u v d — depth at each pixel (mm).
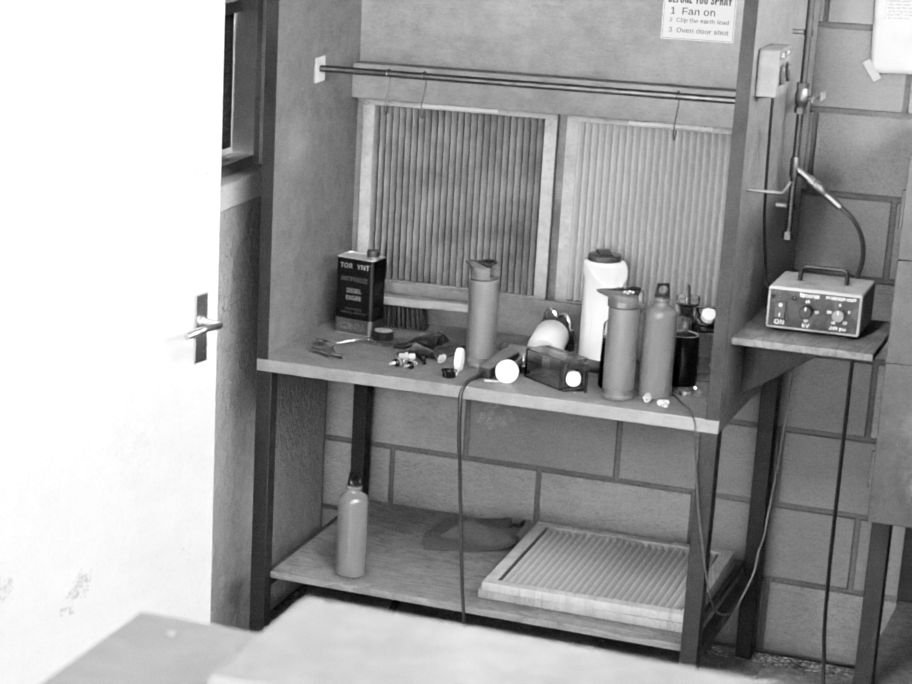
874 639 5020
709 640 5308
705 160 5400
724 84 5353
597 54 5466
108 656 2034
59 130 4389
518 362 5341
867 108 5379
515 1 5520
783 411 5662
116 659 2028
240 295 5585
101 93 4466
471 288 5344
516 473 6022
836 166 5446
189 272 4814
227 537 5739
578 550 5701
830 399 5603
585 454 5923
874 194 5425
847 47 5362
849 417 5594
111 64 4473
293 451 6062
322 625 1911
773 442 5639
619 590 5454
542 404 5162
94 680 1982
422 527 5953
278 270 5461
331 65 5572
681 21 5357
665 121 5392
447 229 5731
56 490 4606
